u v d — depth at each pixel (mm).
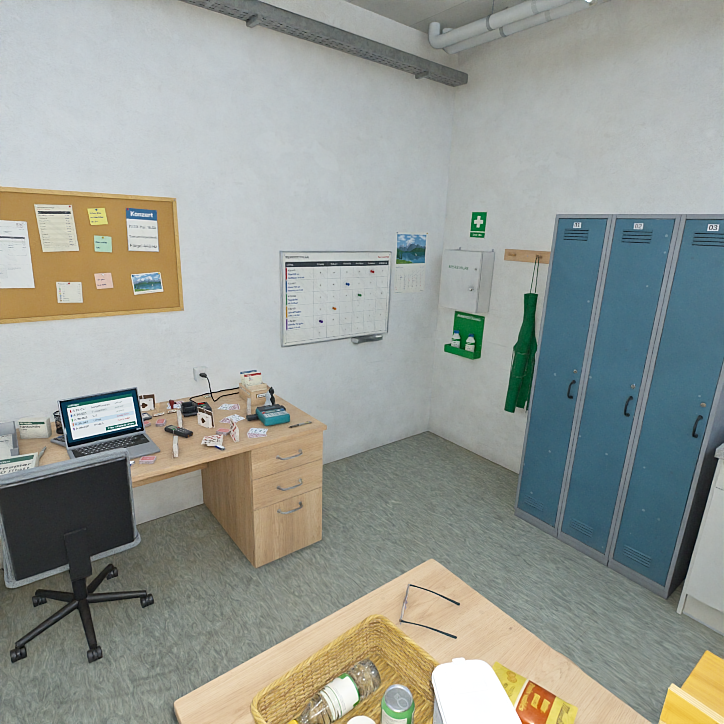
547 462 2746
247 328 2906
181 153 2436
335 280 3194
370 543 2683
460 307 3532
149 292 2490
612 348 2357
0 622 2059
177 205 2485
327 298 3189
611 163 2699
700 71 2310
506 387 3501
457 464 3640
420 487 3292
